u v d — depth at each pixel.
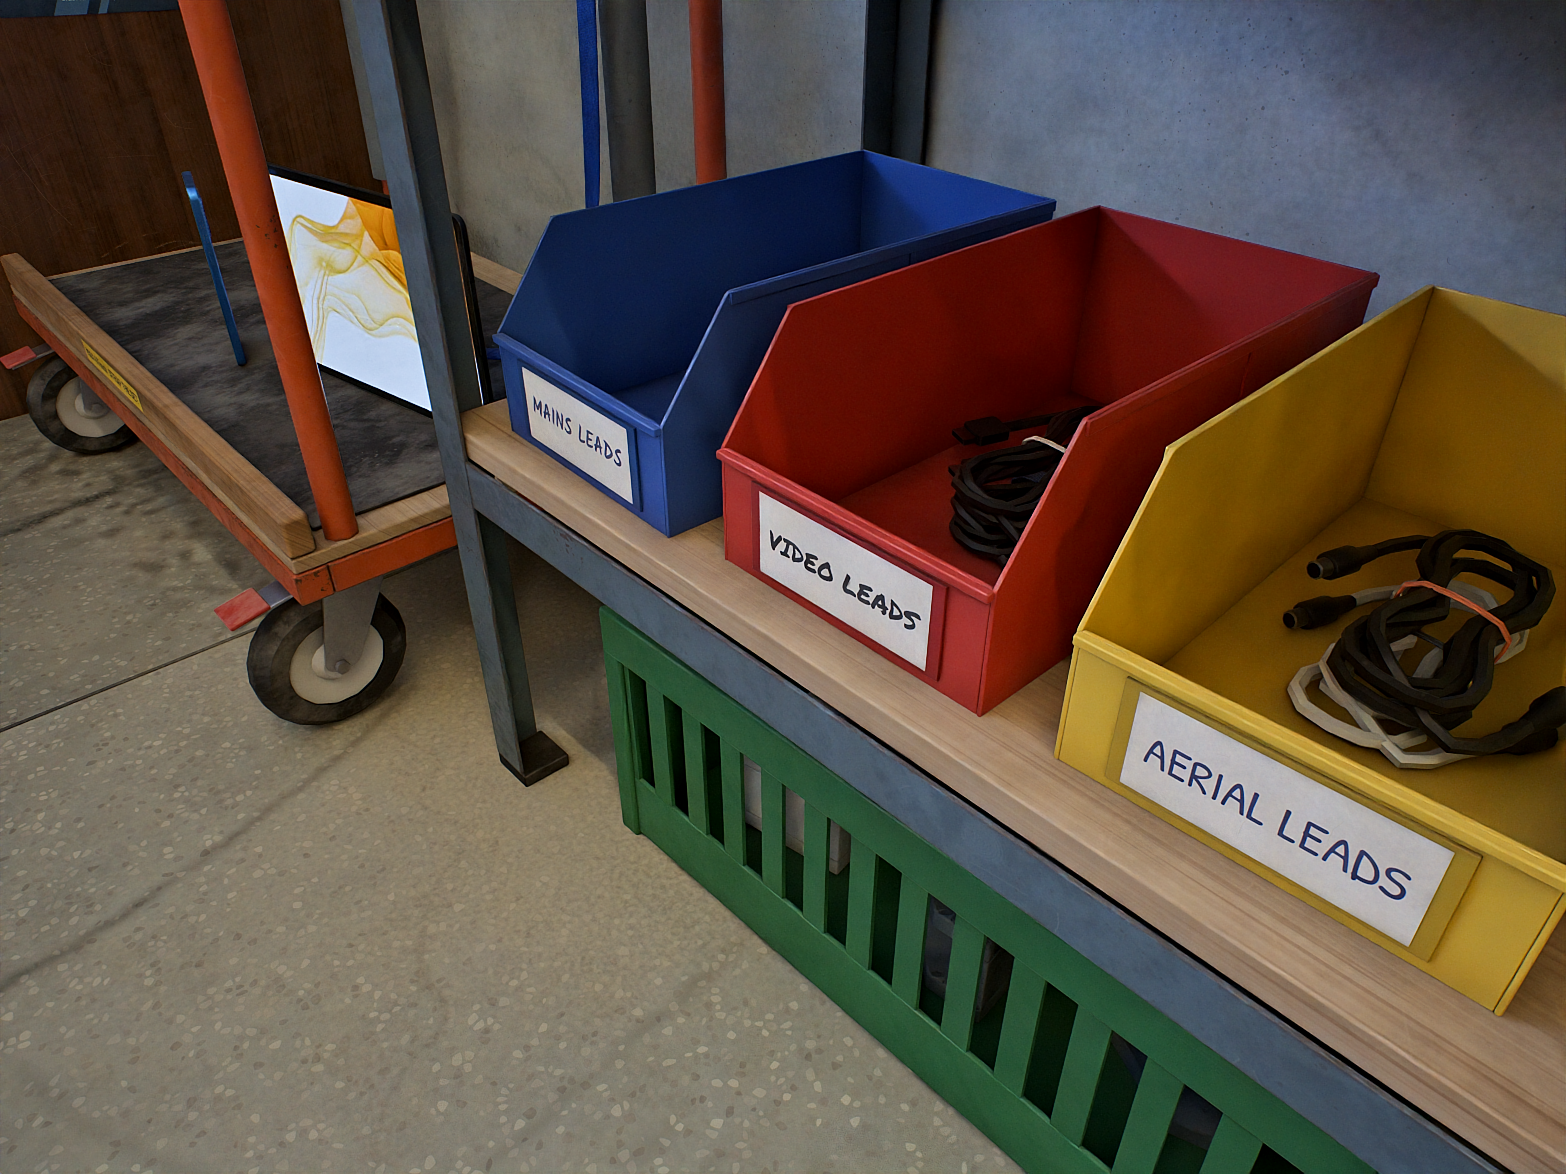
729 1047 0.679
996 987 0.681
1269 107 0.675
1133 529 0.413
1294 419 0.489
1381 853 0.361
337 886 0.782
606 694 0.956
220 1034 0.686
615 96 0.962
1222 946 0.385
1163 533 0.435
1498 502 0.574
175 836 0.821
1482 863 0.339
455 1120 0.641
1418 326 0.565
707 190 0.717
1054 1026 0.682
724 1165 0.619
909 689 0.491
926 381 0.628
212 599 1.073
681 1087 0.658
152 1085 0.658
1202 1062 0.467
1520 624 0.461
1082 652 0.421
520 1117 0.642
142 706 0.942
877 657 0.510
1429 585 0.469
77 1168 0.617
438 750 0.897
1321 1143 0.435
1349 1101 0.364
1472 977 0.357
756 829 0.816
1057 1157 0.583
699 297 0.750
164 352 1.074
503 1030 0.689
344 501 0.787
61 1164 0.619
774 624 0.531
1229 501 0.473
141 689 0.961
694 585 0.559
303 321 0.716
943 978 0.694
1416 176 0.631
